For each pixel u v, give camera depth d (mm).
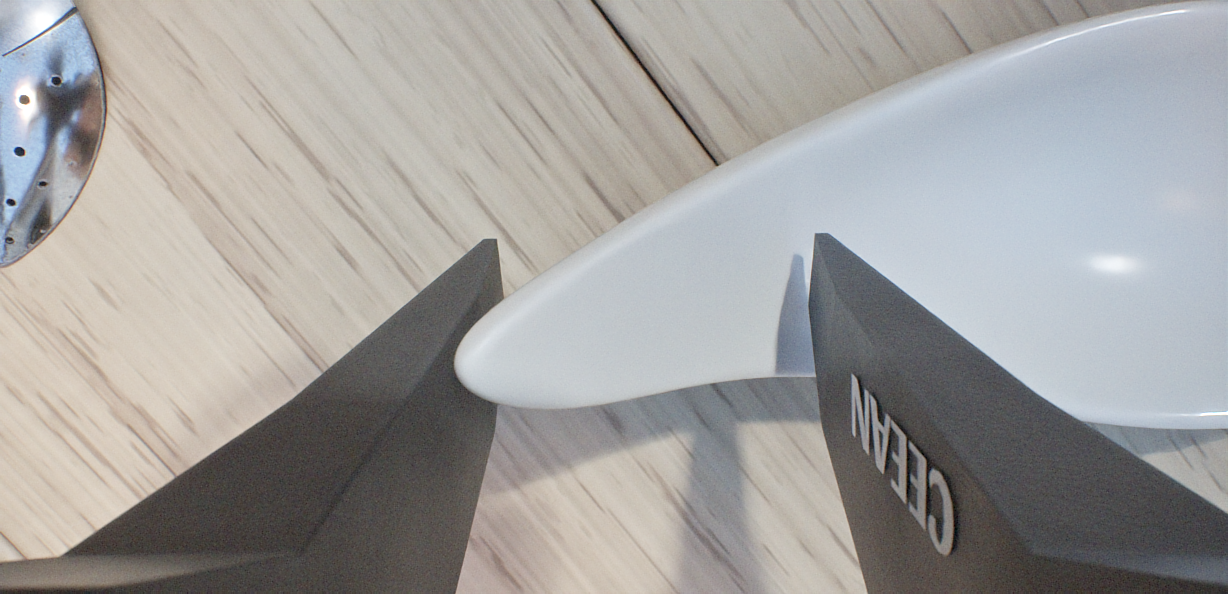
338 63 155
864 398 104
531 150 157
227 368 168
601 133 156
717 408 165
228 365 168
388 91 156
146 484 174
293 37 154
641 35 152
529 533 172
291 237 162
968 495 82
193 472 84
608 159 156
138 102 158
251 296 165
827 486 168
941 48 150
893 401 96
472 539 173
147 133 159
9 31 150
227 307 165
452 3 152
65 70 153
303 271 163
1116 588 62
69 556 75
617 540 172
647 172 157
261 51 155
